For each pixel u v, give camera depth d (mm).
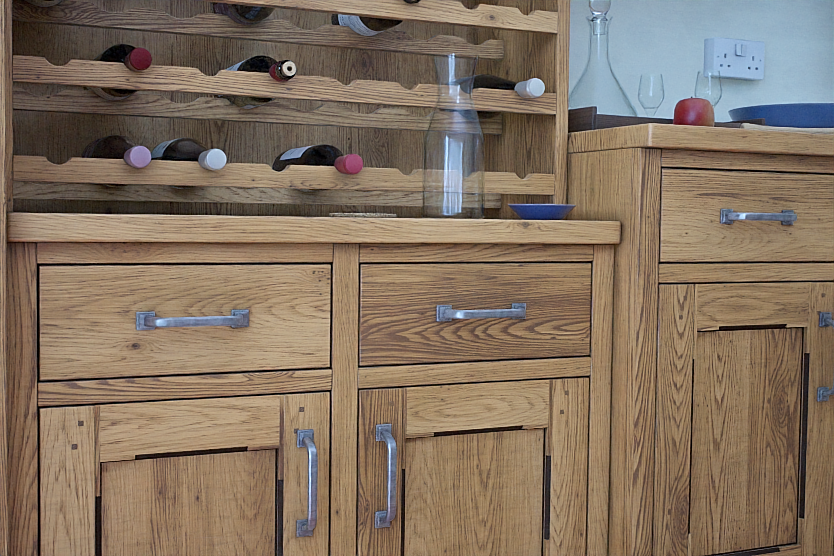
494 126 2049
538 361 1733
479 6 1818
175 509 1511
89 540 1456
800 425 1901
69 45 1837
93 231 1417
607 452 1797
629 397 1754
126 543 1486
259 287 1536
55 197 1729
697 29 2496
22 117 1811
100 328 1448
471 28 2148
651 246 1739
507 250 1699
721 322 1806
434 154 2129
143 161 1569
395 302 1624
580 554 1785
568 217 1907
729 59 2496
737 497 1851
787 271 1860
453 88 1805
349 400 1602
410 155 2108
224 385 1522
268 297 1542
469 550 1709
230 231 1492
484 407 1697
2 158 1331
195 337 1502
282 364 1556
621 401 1773
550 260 1733
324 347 1581
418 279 1638
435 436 1673
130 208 1892
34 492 1424
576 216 1885
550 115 1906
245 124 1969
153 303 1476
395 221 1594
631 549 1754
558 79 1888
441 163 2136
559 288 1742
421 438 1664
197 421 1509
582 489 1780
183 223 1465
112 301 1453
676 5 2469
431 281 1647
